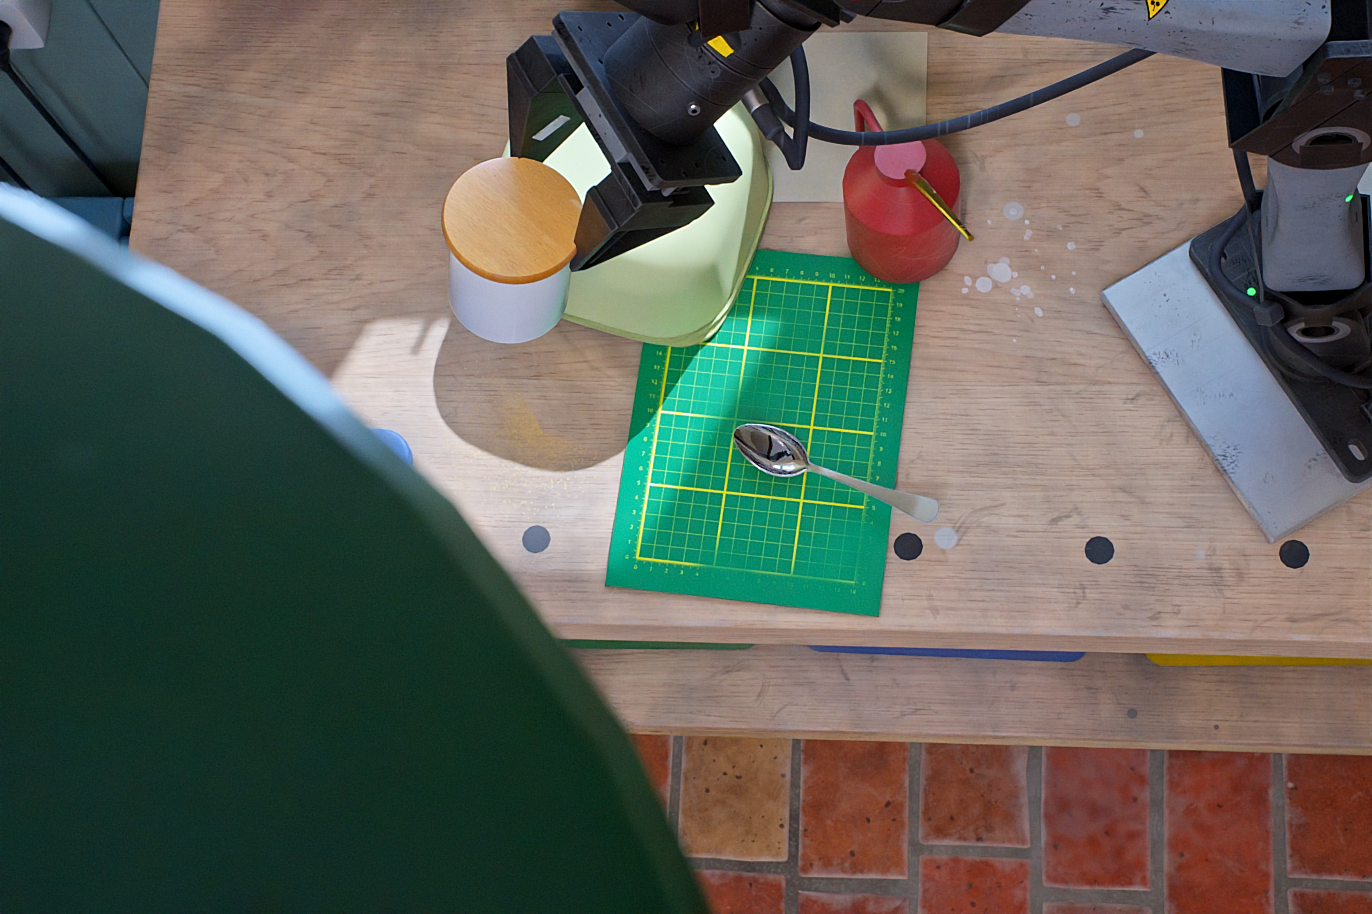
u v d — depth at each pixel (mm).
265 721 190
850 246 1602
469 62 1692
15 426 201
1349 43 1105
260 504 204
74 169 2423
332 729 192
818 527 1558
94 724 183
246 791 185
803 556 1553
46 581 190
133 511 199
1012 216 1613
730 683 2184
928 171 1520
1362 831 2325
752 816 2393
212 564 198
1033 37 1651
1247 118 1211
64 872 174
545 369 1615
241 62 1712
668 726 2182
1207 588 1521
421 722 196
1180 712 2132
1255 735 2119
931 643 1564
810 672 2179
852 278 1608
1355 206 1375
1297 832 2331
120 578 193
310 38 1712
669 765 2419
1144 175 1611
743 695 2180
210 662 191
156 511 200
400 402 1619
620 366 1610
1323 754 2351
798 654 2186
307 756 189
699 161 1191
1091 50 1643
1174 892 2326
